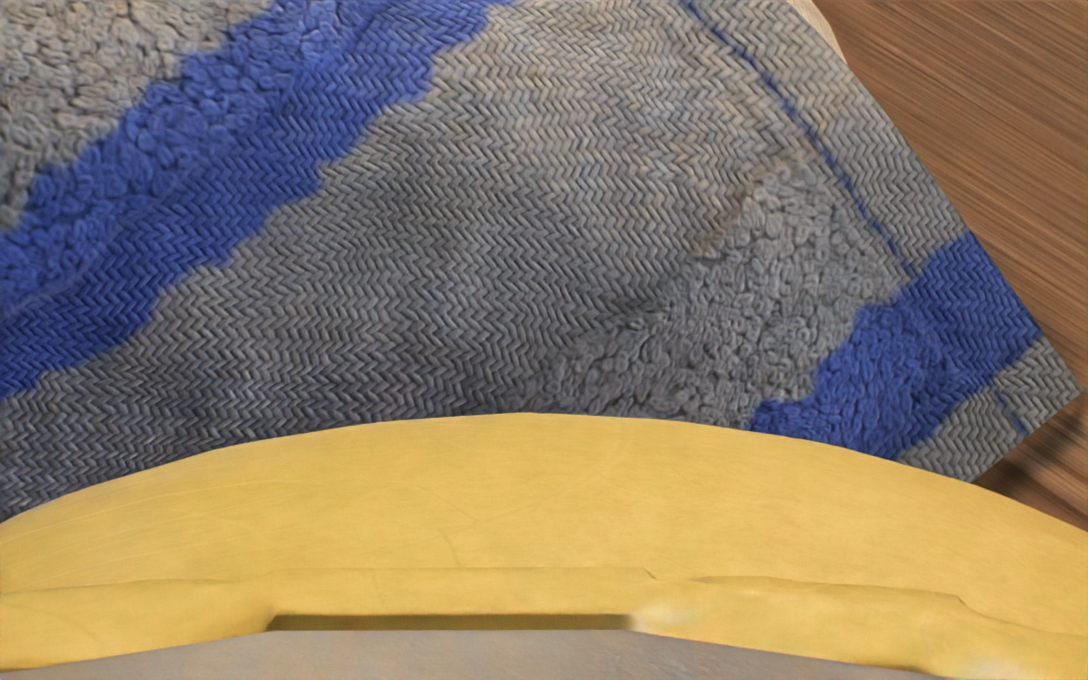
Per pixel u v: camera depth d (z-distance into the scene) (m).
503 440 0.096
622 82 0.219
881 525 0.090
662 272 0.219
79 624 0.051
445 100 0.213
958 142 0.254
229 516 0.091
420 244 0.214
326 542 0.086
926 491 0.096
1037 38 0.255
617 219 0.217
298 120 0.208
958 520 0.093
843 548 0.087
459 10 0.217
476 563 0.084
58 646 0.050
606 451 0.094
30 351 0.206
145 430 0.215
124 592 0.051
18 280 0.203
